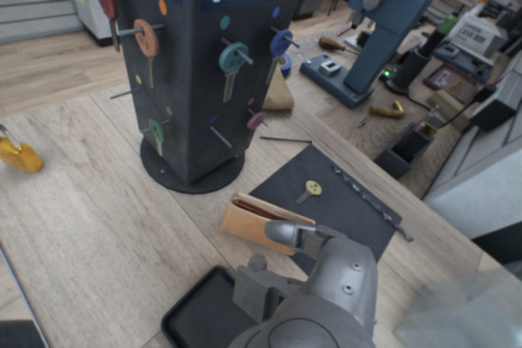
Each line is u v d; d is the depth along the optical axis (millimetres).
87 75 1737
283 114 515
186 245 321
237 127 323
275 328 97
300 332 93
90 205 323
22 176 325
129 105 436
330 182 435
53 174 336
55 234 295
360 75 651
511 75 624
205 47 192
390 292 345
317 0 2969
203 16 171
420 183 575
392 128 677
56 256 282
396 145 548
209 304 285
